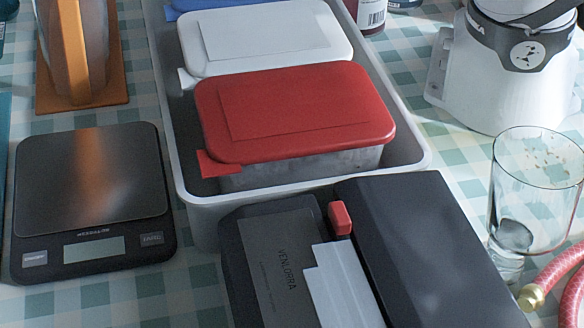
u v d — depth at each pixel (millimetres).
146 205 780
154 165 828
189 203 695
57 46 1033
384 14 1071
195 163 854
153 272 733
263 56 838
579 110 946
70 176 812
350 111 760
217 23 889
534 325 691
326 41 862
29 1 1138
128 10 1121
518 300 693
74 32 875
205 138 728
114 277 728
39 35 1054
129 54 1030
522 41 839
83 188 798
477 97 899
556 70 878
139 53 1032
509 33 840
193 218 720
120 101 939
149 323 687
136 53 1032
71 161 831
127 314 694
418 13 1126
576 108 937
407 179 749
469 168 858
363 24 1058
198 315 695
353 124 746
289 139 726
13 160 857
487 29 856
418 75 1000
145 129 876
